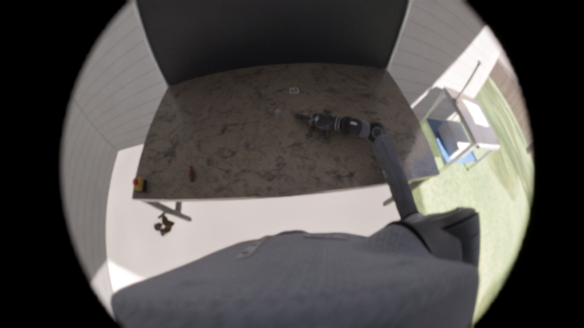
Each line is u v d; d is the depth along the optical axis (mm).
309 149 814
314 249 176
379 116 919
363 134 679
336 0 663
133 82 878
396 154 643
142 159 778
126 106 1056
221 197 710
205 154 795
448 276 61
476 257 115
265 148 812
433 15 586
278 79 1025
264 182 744
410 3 548
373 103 961
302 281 86
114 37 384
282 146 818
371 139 677
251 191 726
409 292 59
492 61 628
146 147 813
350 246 194
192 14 601
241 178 748
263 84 1004
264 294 72
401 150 828
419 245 137
